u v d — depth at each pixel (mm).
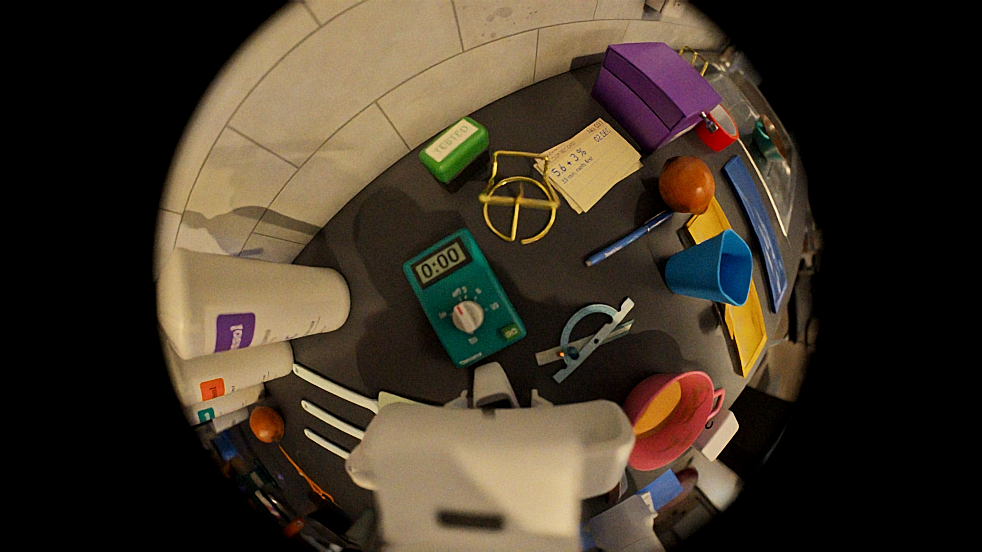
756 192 206
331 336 252
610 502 190
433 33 122
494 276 221
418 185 256
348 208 262
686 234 226
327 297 208
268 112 90
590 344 224
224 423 174
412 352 242
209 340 68
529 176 246
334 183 217
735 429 132
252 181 125
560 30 166
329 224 263
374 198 260
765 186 209
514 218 239
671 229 229
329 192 222
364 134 188
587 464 93
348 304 245
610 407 144
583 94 250
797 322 467
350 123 164
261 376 185
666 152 235
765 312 199
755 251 210
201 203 82
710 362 209
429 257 222
